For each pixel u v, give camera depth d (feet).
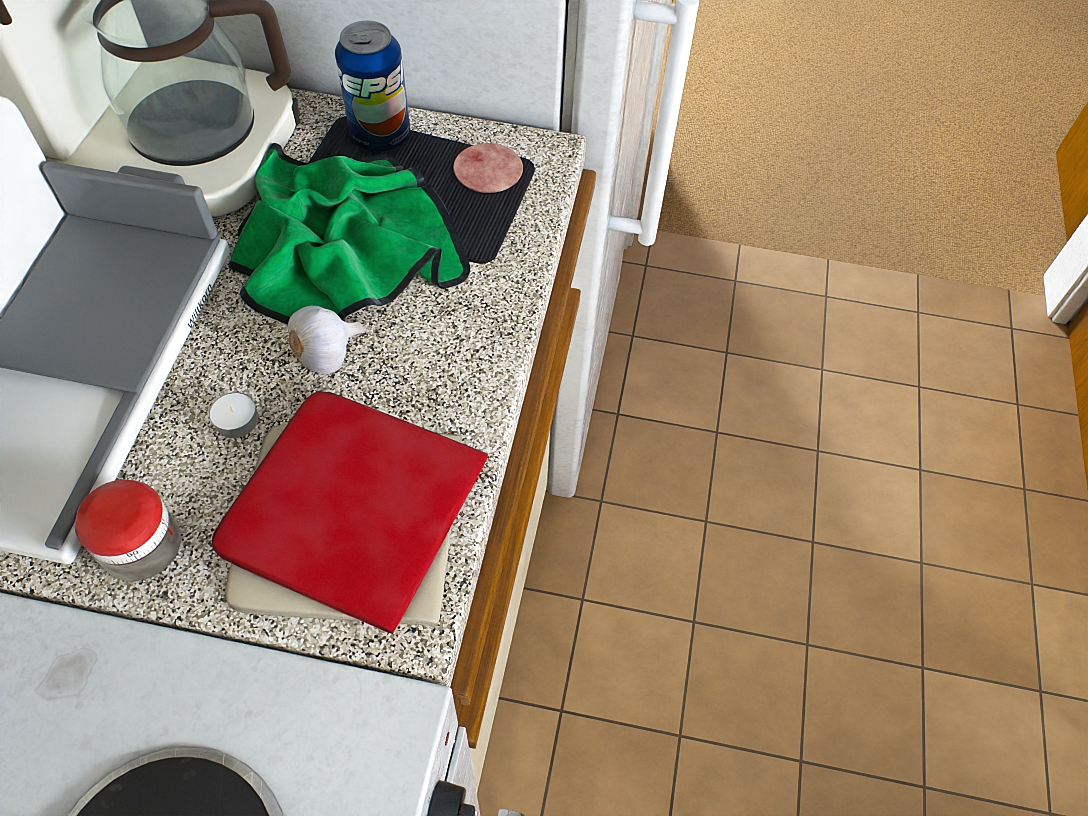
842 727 5.206
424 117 3.340
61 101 2.896
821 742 5.159
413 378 2.750
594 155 3.446
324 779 2.158
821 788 5.032
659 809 4.951
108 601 2.365
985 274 6.996
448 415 2.687
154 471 2.562
